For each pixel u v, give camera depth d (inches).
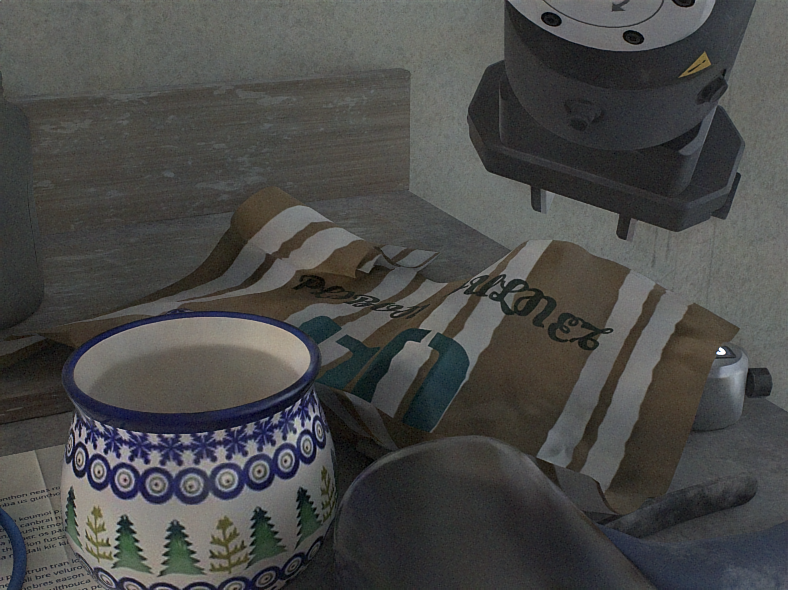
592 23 12.21
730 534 17.20
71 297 25.00
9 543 16.84
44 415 20.73
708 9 11.35
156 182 31.96
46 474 18.77
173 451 13.55
